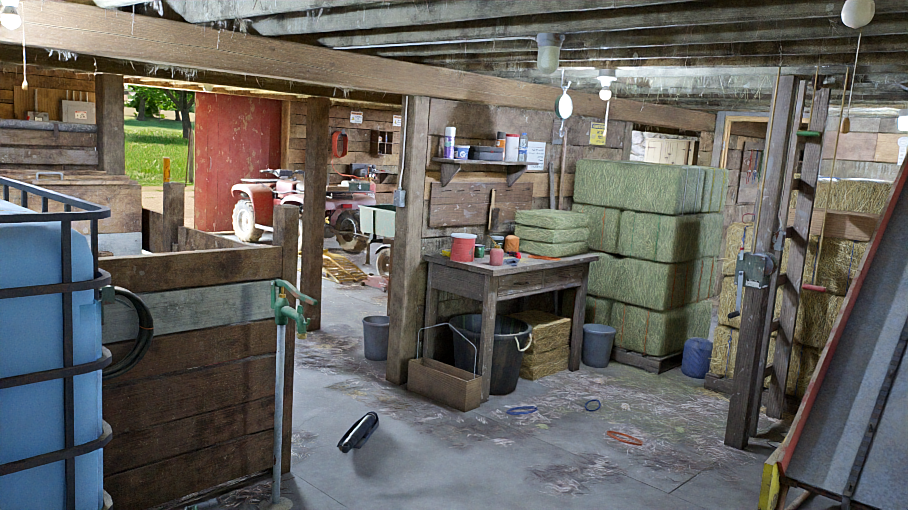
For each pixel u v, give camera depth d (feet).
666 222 17.039
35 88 27.275
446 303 16.259
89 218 4.655
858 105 18.613
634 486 11.622
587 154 19.508
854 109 19.844
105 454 9.077
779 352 14.916
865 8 4.676
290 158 36.123
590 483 11.619
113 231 13.202
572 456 12.580
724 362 16.318
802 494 11.500
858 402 10.683
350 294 23.833
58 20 9.520
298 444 12.311
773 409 15.084
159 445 9.596
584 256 16.664
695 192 17.615
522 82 16.826
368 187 30.970
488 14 8.546
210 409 10.073
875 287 11.860
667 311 17.544
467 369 15.307
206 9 10.522
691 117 23.510
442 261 15.065
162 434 9.602
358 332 19.400
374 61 13.504
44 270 4.572
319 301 19.265
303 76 12.414
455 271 14.970
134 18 10.217
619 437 13.520
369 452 12.189
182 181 61.667
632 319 17.873
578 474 11.907
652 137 37.862
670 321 17.559
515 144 16.374
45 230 4.664
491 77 15.988
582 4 7.625
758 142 28.281
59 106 27.938
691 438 13.713
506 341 14.995
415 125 14.640
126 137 120.885
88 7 9.769
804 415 10.704
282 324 9.769
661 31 9.788
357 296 23.614
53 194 5.558
